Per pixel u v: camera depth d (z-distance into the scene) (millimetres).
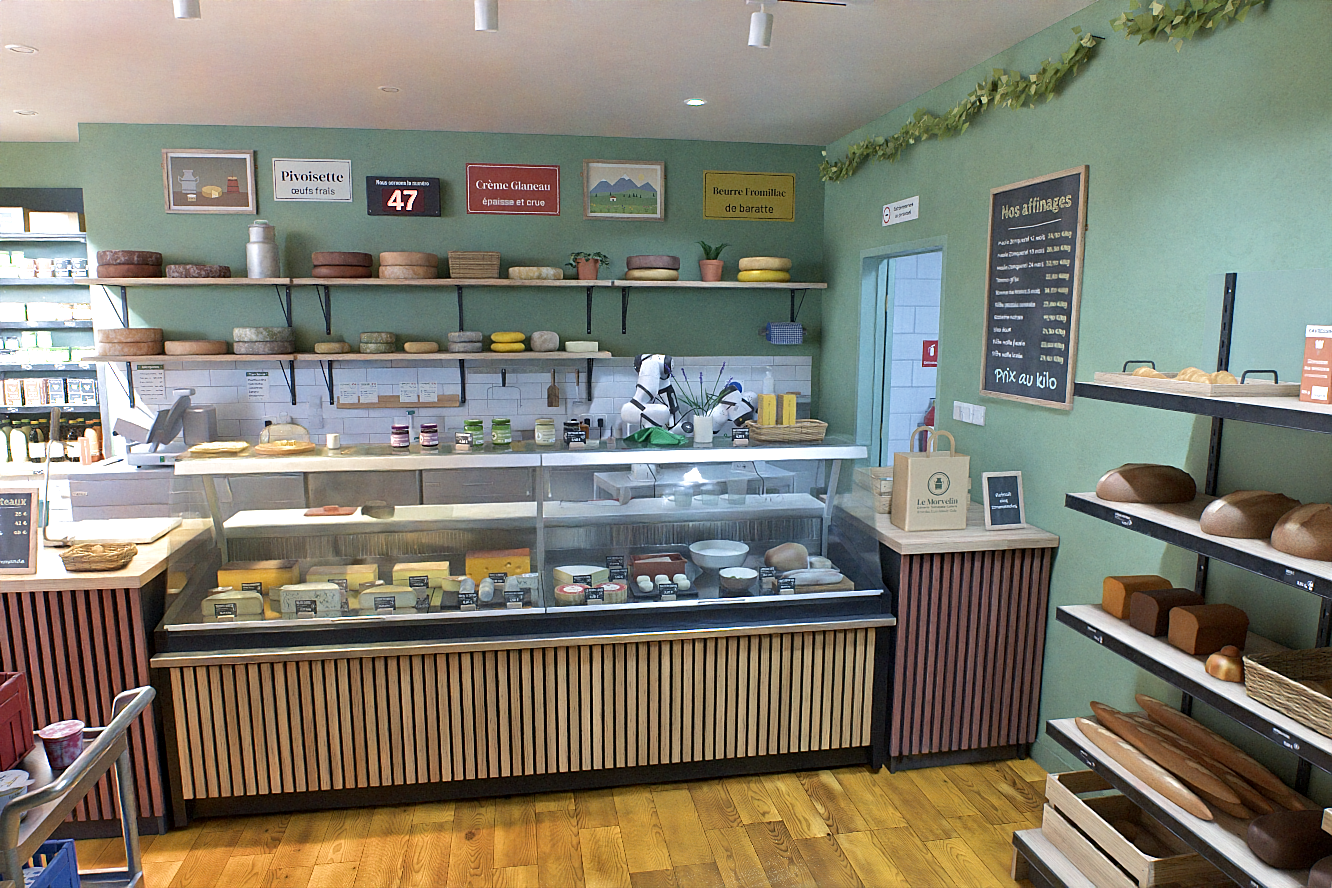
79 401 5288
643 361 4597
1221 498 2007
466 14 3072
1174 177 2557
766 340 5573
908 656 3142
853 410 5111
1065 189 3066
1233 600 2364
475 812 2976
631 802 3048
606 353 5041
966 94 3739
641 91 4150
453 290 5189
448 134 5049
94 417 5484
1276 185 2201
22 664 2613
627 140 5232
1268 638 2248
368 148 4984
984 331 3615
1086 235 2974
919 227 4218
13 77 3770
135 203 4811
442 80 3948
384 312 5139
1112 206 2836
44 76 3768
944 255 3979
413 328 5183
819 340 5634
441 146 5052
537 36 3323
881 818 2949
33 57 3483
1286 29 2148
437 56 3577
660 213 5316
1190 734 2311
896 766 3261
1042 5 2925
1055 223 3131
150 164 4794
